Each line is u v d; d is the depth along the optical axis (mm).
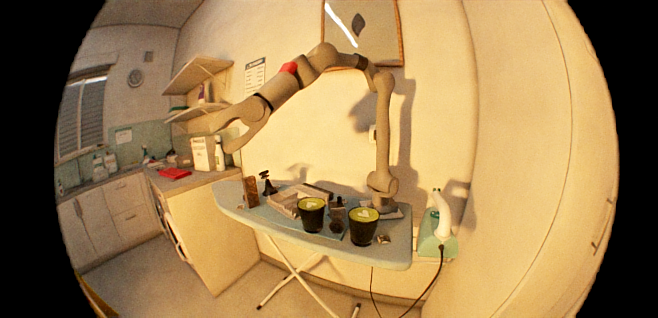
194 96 1335
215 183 895
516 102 269
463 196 650
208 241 883
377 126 538
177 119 1214
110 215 634
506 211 312
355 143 803
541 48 106
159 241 1210
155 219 1262
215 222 951
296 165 965
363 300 988
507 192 322
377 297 962
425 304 795
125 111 1009
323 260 1068
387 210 577
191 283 882
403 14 557
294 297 1006
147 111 1377
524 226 217
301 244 455
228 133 1157
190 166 1203
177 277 873
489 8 235
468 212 593
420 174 715
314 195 671
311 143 895
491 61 358
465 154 614
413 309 846
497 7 192
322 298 1014
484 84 452
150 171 1009
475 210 527
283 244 1192
